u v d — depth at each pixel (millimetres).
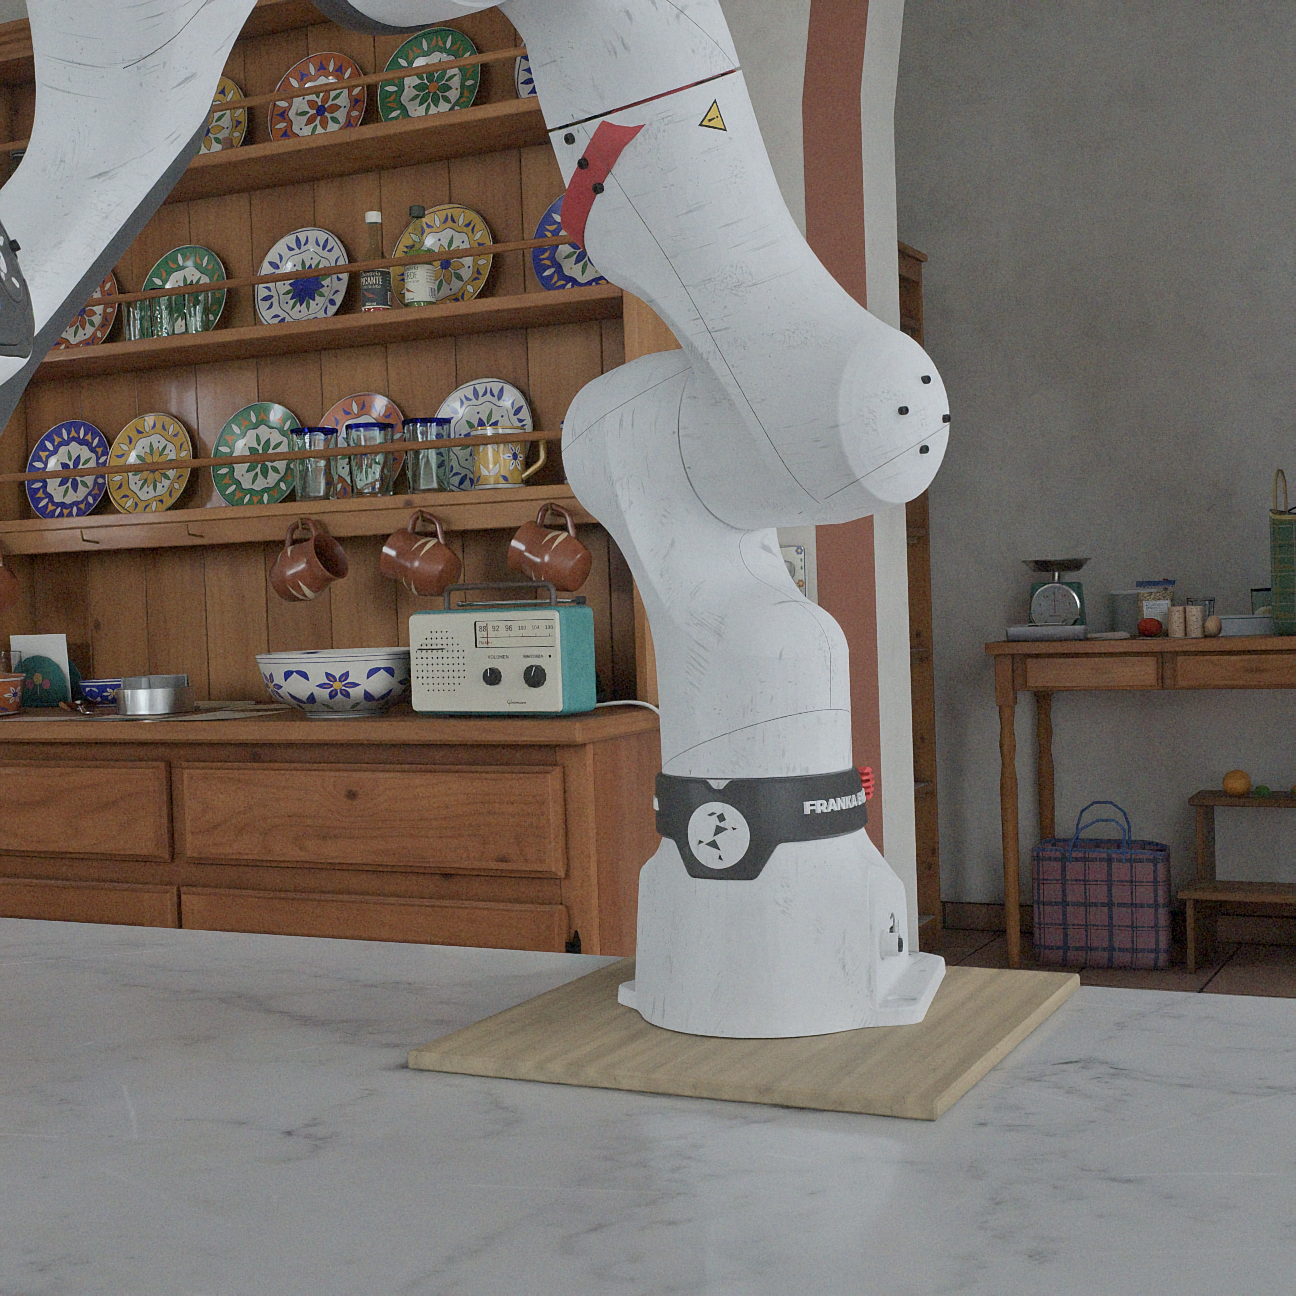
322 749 2581
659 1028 1022
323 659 2550
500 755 2453
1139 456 5186
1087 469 5252
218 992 1209
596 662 2827
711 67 948
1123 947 4836
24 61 3148
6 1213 776
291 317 3011
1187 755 5166
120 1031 1106
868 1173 789
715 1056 956
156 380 3180
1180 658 4666
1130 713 5231
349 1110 916
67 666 3200
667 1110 896
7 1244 738
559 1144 847
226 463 2919
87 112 779
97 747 2763
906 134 5441
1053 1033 1022
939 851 5498
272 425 3066
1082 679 4778
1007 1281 662
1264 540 5049
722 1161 813
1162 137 5118
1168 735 5187
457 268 2883
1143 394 5174
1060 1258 683
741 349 959
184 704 2889
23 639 3227
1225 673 4619
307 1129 885
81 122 782
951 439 5424
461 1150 843
